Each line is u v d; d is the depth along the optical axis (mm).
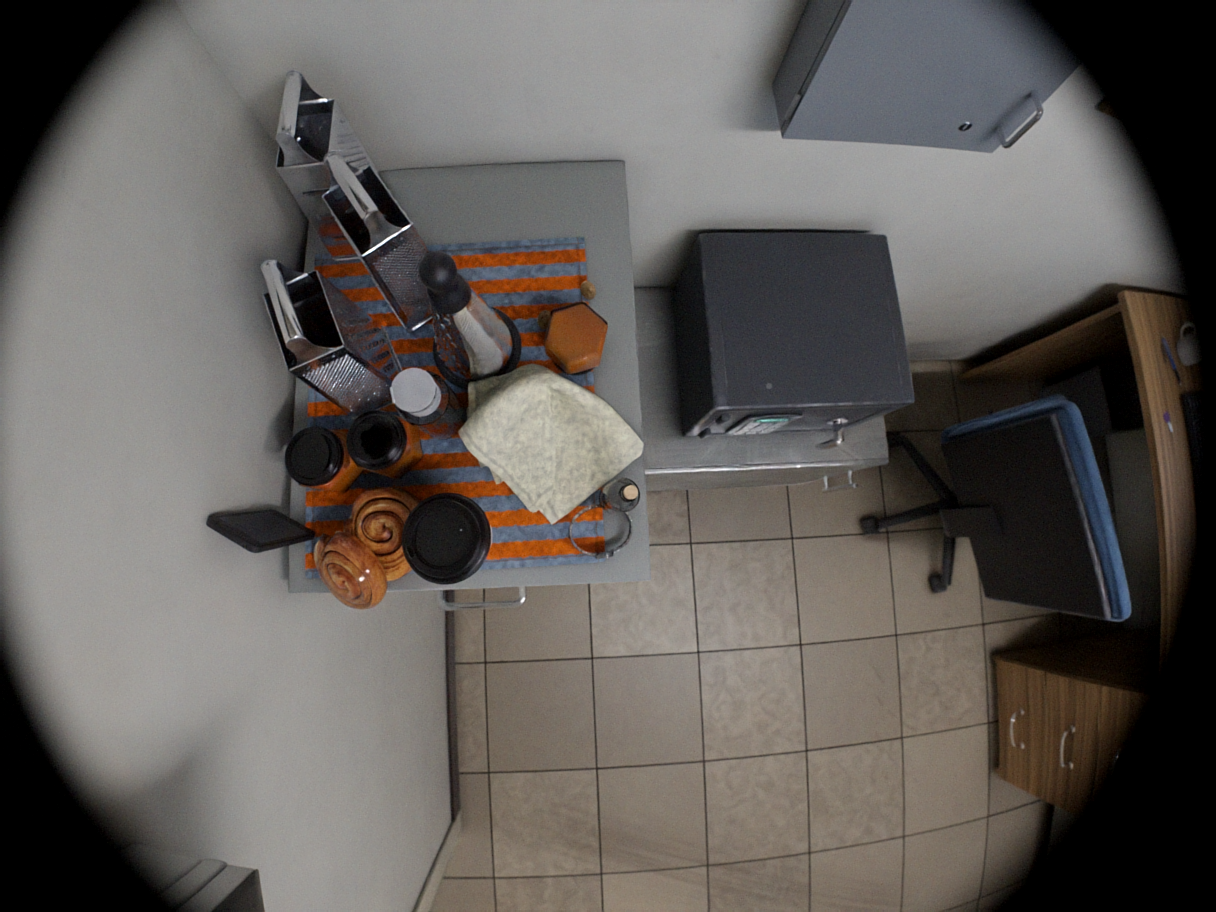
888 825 1587
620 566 685
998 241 1029
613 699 1647
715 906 1540
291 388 754
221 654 558
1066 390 1704
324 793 761
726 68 622
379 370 616
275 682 664
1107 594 864
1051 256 1082
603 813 1587
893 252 1086
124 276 436
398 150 742
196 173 533
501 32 561
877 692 1661
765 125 722
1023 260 1107
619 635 1680
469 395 684
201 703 514
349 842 823
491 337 639
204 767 503
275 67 573
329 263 742
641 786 1603
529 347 727
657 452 1151
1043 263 1117
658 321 1201
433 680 1434
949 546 1646
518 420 657
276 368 713
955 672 1674
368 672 985
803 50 547
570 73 625
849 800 1602
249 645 614
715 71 627
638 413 718
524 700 1641
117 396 430
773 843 1577
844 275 937
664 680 1659
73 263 375
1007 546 1125
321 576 648
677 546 1729
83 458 390
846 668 1673
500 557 680
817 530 1746
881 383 905
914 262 1129
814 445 1160
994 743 1633
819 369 907
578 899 1539
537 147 756
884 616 1703
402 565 630
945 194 876
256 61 560
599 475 683
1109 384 1697
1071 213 906
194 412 539
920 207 919
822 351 912
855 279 937
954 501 1617
